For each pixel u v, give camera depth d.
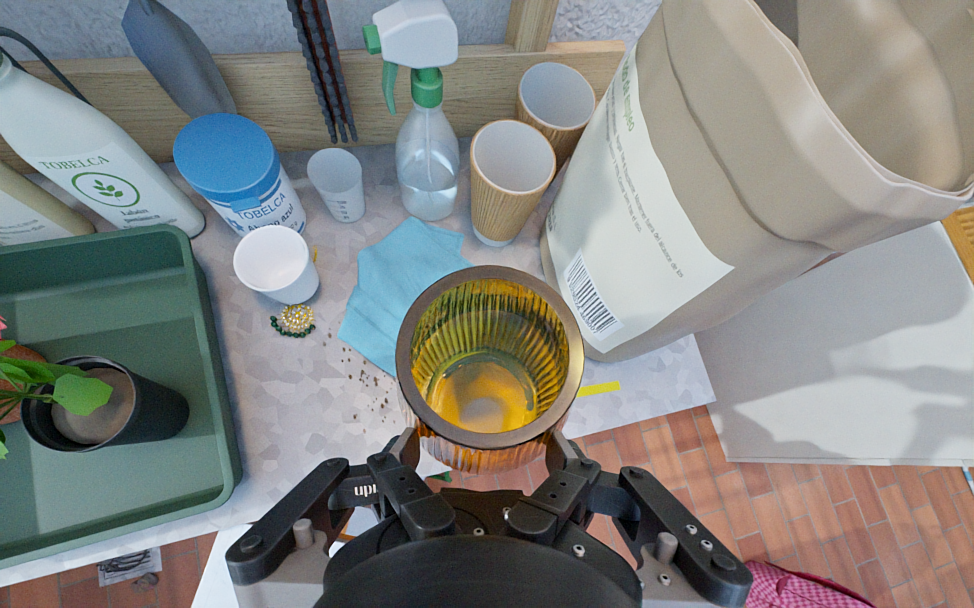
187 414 0.363
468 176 0.471
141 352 0.371
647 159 0.245
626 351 0.387
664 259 0.262
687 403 0.458
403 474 0.110
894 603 1.391
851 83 0.237
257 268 0.377
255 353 0.391
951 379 0.755
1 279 0.343
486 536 0.052
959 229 0.693
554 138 0.381
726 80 0.182
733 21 0.173
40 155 0.279
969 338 0.716
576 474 0.121
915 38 0.208
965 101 0.194
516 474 1.263
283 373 0.392
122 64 0.323
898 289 0.798
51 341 0.360
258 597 0.081
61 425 0.284
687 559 0.082
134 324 0.375
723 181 0.206
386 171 0.454
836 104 0.247
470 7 0.386
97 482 0.344
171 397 0.341
